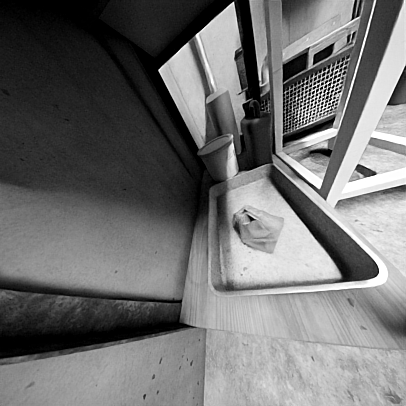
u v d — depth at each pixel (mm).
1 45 129
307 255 216
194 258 331
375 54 147
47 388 99
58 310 110
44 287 116
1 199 107
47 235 128
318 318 162
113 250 184
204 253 328
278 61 381
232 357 286
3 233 103
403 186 360
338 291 171
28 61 149
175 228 349
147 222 261
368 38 147
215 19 632
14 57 137
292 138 782
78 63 213
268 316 187
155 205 300
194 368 260
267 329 178
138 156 293
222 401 246
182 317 242
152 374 181
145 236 246
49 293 118
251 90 483
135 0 205
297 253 225
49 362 105
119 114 273
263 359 262
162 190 343
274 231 267
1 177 110
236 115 970
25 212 118
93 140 203
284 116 663
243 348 288
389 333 129
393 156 439
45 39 172
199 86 848
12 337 85
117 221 203
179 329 199
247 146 448
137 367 166
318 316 163
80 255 148
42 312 102
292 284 196
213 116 775
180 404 205
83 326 122
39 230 123
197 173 690
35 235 120
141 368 170
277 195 346
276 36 343
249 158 492
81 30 236
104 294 158
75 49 214
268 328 178
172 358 220
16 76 135
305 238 236
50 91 164
